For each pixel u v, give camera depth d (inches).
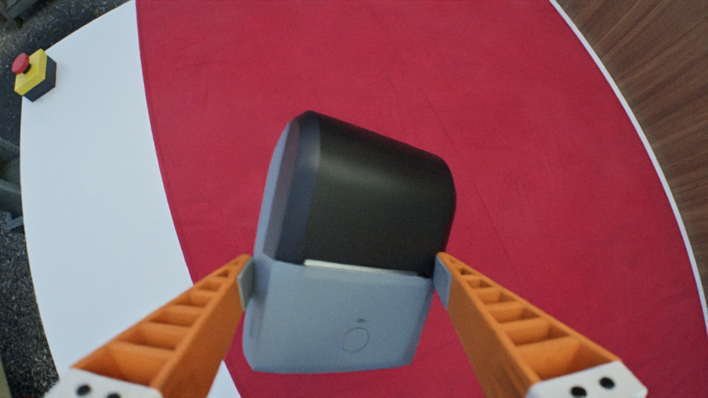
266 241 5.05
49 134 16.29
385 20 19.48
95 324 13.82
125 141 16.50
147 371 2.72
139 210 15.59
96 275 14.50
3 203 30.58
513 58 19.48
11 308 40.69
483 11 20.41
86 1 59.44
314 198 4.46
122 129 16.67
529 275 15.97
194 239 15.42
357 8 19.62
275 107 17.45
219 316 3.84
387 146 5.29
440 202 5.51
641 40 16.13
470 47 19.39
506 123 18.13
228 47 18.34
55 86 17.12
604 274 16.19
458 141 17.60
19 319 40.50
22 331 40.04
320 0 19.65
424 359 14.66
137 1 19.23
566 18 21.26
